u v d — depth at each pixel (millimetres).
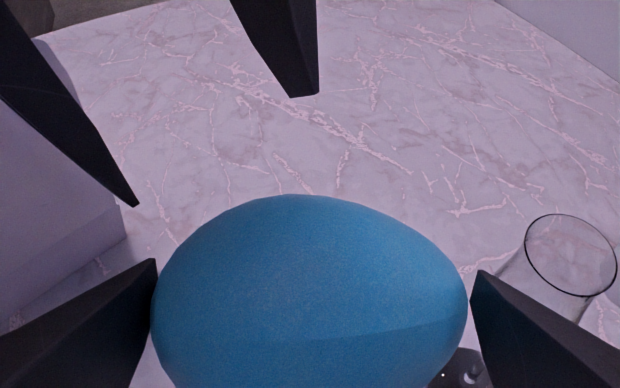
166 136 409
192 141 403
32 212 223
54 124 58
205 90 463
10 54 51
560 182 360
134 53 531
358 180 364
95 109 446
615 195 348
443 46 527
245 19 93
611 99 452
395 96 449
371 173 370
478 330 96
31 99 54
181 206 347
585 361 61
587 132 409
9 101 52
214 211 343
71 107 59
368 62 498
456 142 397
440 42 534
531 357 75
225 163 381
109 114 438
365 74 479
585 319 269
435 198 349
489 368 89
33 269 266
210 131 413
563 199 346
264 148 394
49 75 55
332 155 386
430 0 631
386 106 437
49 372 58
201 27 574
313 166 377
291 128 414
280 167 376
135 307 85
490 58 508
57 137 58
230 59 508
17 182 195
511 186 357
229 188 360
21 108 54
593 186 356
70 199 243
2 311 265
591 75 488
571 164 376
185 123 423
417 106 437
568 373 64
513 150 389
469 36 548
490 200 347
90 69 508
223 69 493
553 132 408
